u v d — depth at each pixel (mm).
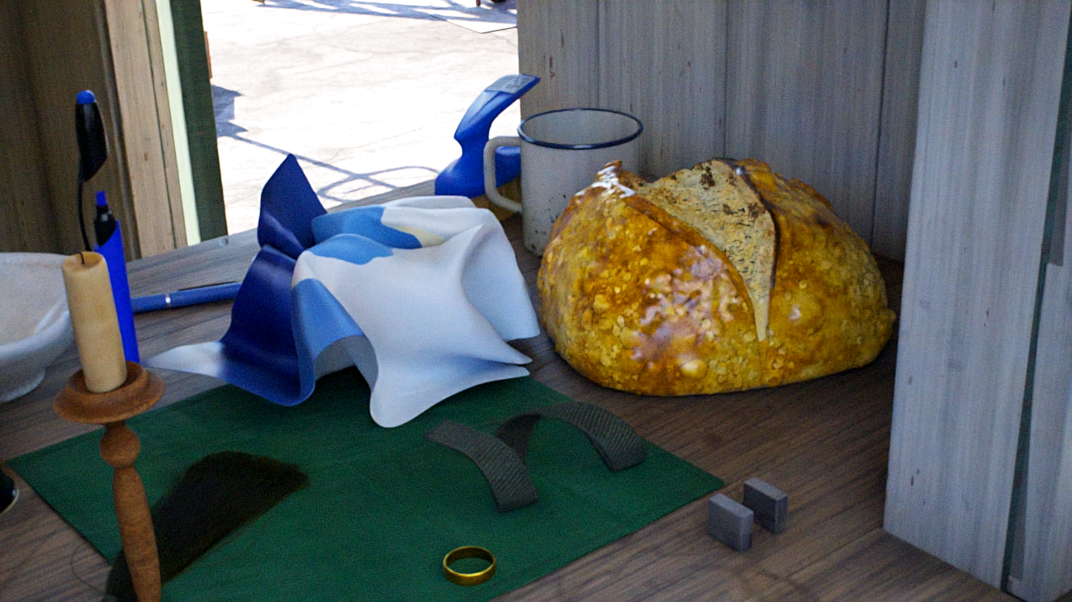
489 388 836
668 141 1148
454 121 4434
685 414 805
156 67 2063
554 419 801
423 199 932
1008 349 610
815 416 798
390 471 755
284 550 692
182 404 830
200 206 2167
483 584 662
